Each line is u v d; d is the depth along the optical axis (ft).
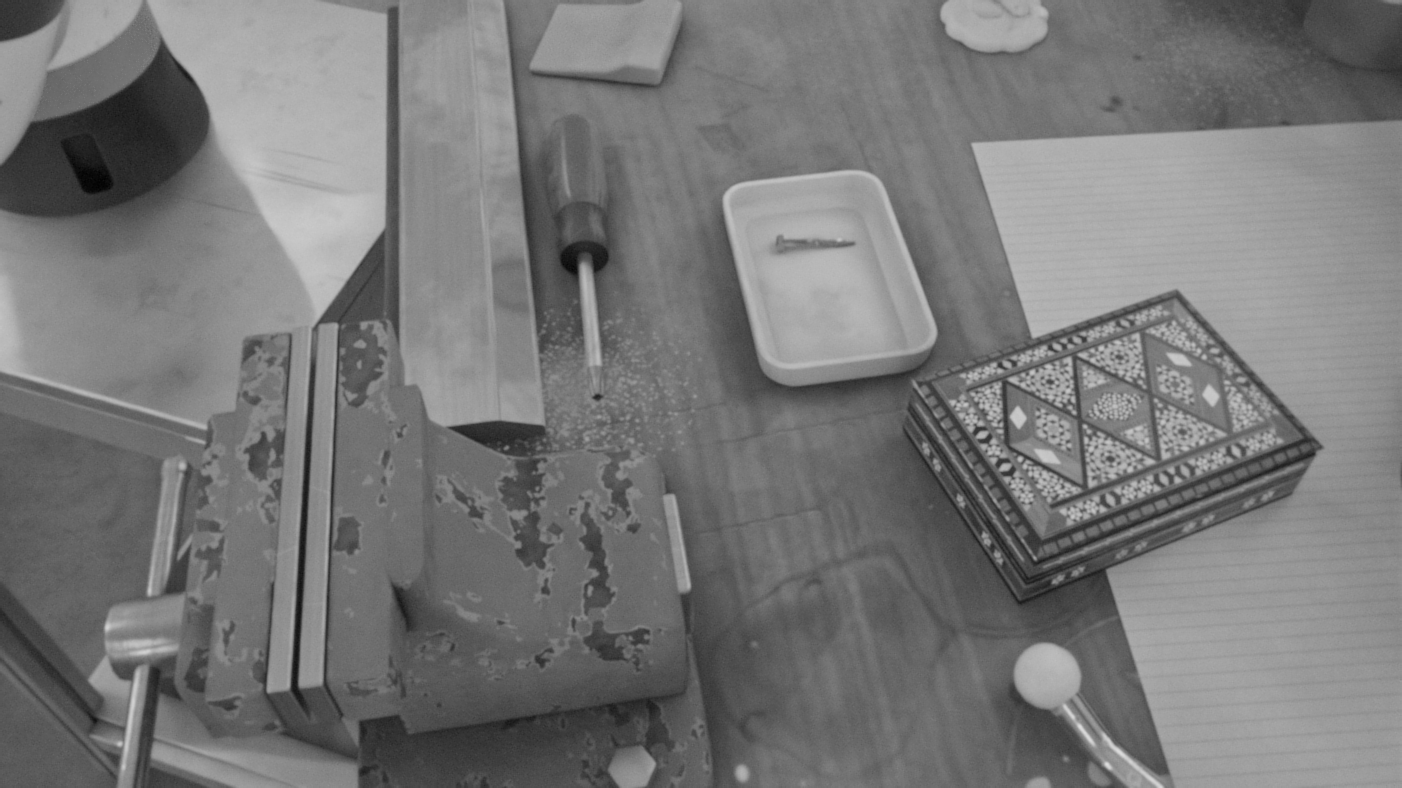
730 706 1.579
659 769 1.479
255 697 1.158
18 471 5.468
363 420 1.357
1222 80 2.387
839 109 2.342
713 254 2.099
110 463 5.490
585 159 2.123
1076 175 2.212
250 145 2.662
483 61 2.372
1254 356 1.939
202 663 1.305
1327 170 2.214
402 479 1.308
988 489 1.640
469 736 1.508
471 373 1.867
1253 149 2.252
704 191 2.200
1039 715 1.568
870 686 1.595
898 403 1.890
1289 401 1.881
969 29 2.449
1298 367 1.924
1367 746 1.535
